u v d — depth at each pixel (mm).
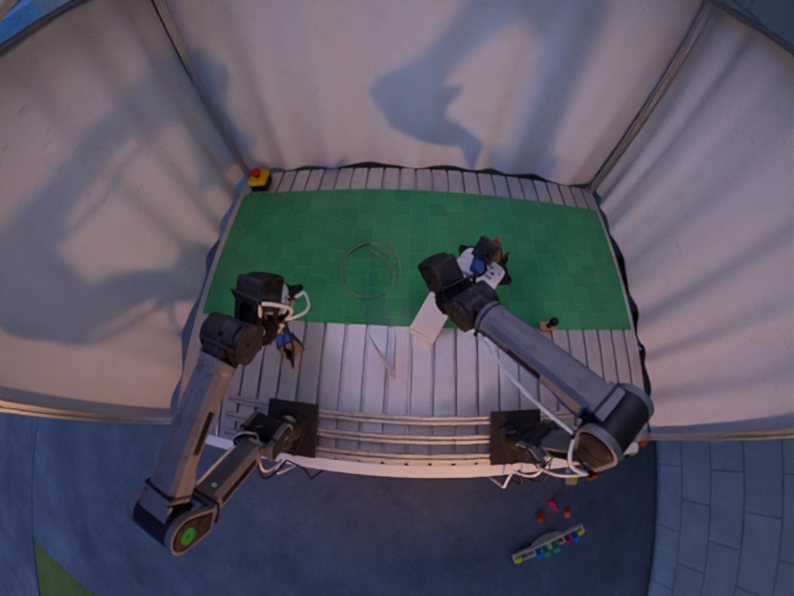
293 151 918
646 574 806
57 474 953
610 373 671
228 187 908
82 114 289
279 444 461
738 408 325
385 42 559
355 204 906
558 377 288
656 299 665
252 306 361
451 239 847
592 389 260
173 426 252
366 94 724
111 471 1056
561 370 293
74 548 737
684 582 570
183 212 681
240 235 868
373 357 707
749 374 320
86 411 338
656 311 650
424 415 648
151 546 896
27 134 183
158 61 435
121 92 363
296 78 645
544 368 305
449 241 844
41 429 1068
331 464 600
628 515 997
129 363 485
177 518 205
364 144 916
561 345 711
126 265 492
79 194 329
